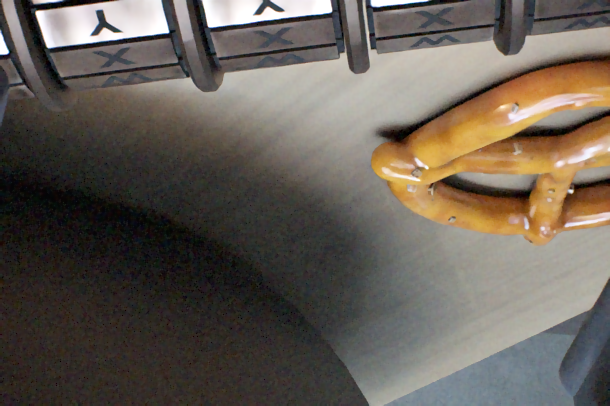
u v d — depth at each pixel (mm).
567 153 252
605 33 225
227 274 265
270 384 250
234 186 263
